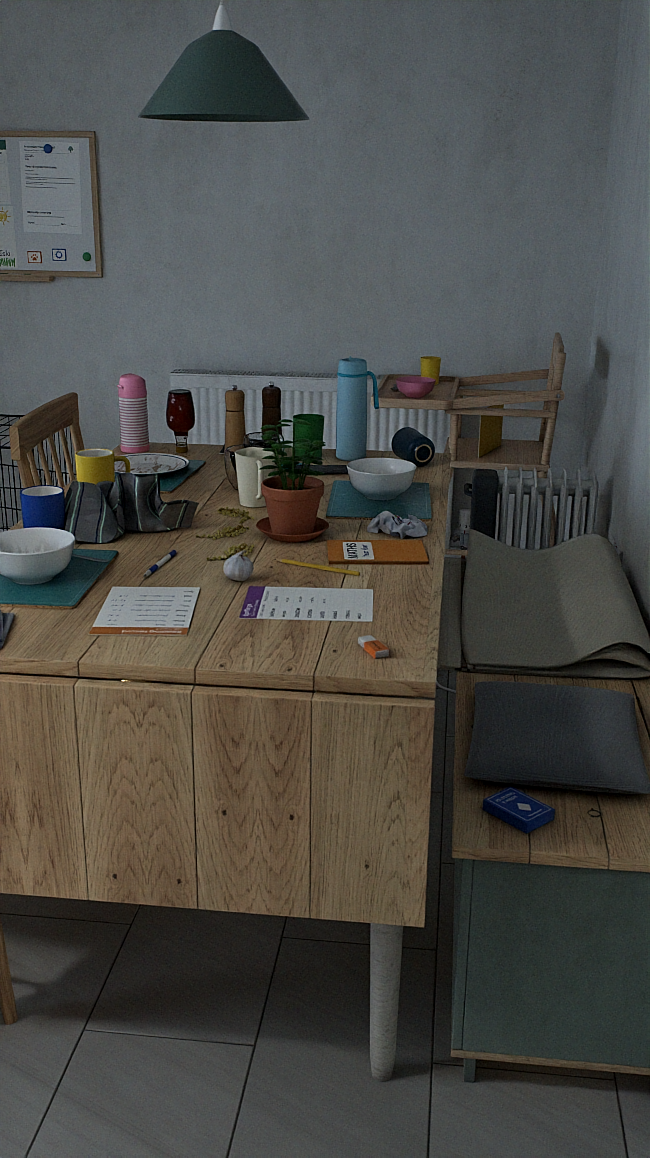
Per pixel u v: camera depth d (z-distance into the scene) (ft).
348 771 5.312
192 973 7.037
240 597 6.217
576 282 12.690
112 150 12.816
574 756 6.190
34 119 12.807
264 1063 6.333
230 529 7.307
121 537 7.218
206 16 12.245
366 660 5.426
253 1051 6.426
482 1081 6.223
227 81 6.281
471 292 12.860
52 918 7.545
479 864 5.708
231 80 6.286
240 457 7.773
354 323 13.128
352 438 9.101
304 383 13.003
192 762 5.397
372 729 5.225
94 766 5.467
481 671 7.638
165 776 5.438
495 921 5.806
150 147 12.757
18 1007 6.738
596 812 5.971
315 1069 6.294
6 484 14.296
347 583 6.445
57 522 7.040
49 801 5.563
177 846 5.560
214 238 13.001
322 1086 6.177
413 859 5.426
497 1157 5.742
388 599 6.208
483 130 12.289
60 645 5.564
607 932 5.749
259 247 12.974
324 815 5.405
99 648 5.533
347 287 13.004
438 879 8.001
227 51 6.345
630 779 6.052
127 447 9.358
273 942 7.328
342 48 12.189
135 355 13.558
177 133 12.674
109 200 13.001
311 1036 6.535
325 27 12.141
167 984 6.940
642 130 9.840
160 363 13.553
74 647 5.542
